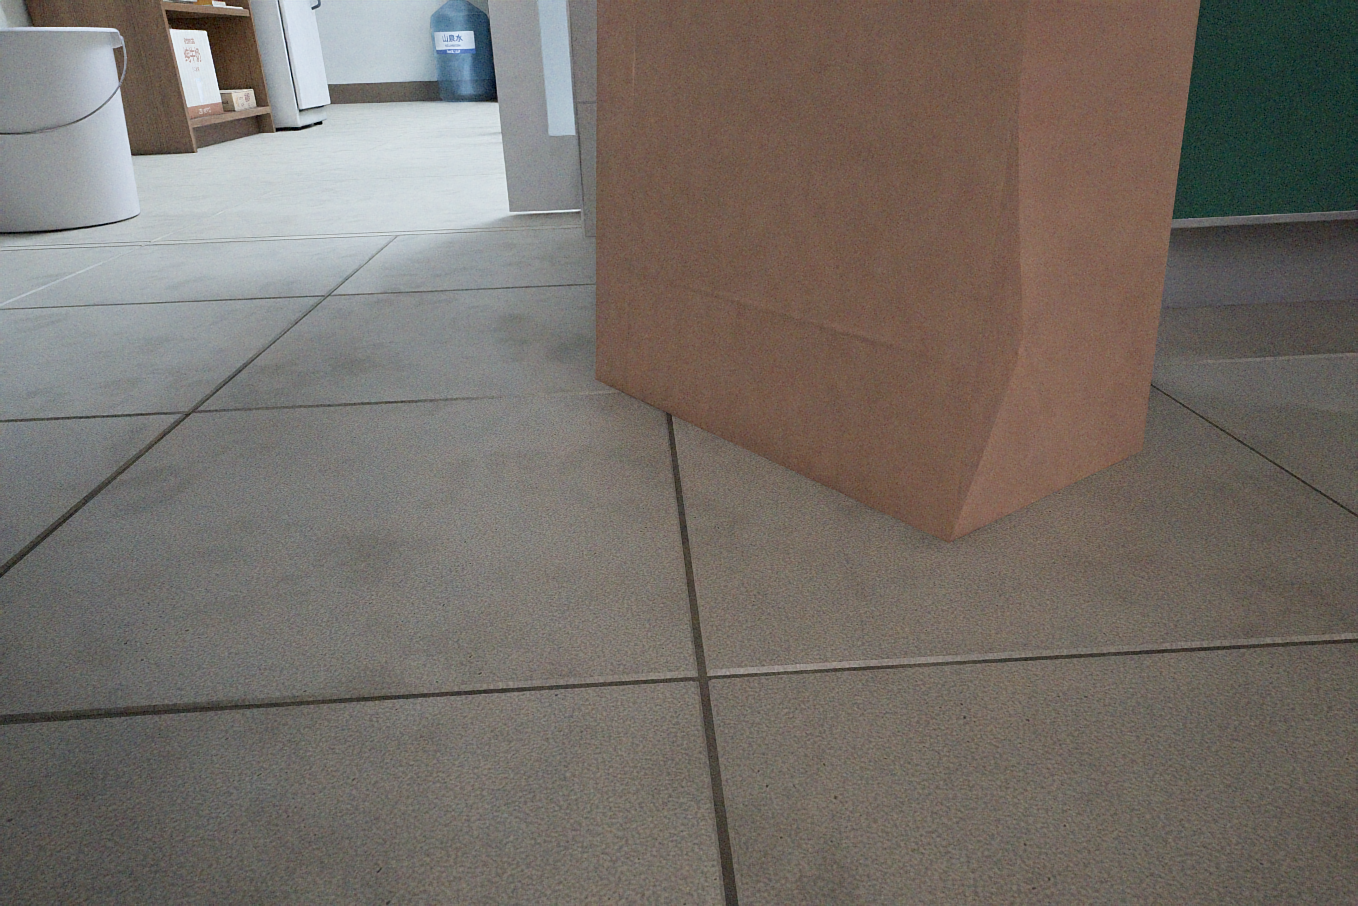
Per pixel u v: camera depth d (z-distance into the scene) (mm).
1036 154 465
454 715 348
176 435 617
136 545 479
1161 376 658
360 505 513
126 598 432
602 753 327
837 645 380
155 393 696
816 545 455
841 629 390
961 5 394
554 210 1412
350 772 323
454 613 411
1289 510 473
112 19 2305
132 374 740
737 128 517
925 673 362
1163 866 276
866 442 482
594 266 1046
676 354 602
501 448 579
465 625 402
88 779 324
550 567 444
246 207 1536
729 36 506
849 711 343
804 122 477
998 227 422
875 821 295
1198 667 360
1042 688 351
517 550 461
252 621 411
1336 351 694
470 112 3647
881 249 453
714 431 586
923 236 432
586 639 390
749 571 435
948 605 404
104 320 896
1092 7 438
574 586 428
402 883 279
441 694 362
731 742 330
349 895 276
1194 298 811
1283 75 681
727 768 318
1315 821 290
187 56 2472
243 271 1080
